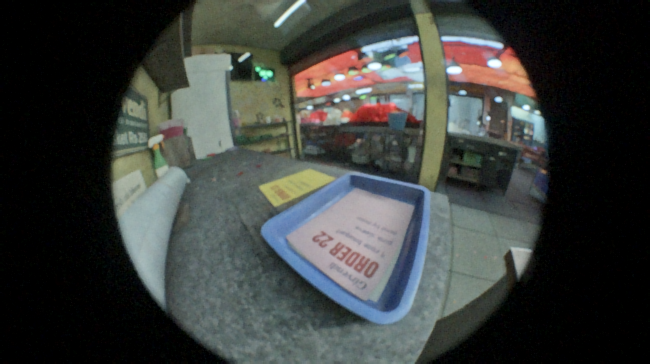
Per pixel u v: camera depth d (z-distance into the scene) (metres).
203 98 0.819
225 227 0.143
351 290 0.073
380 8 0.795
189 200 0.202
